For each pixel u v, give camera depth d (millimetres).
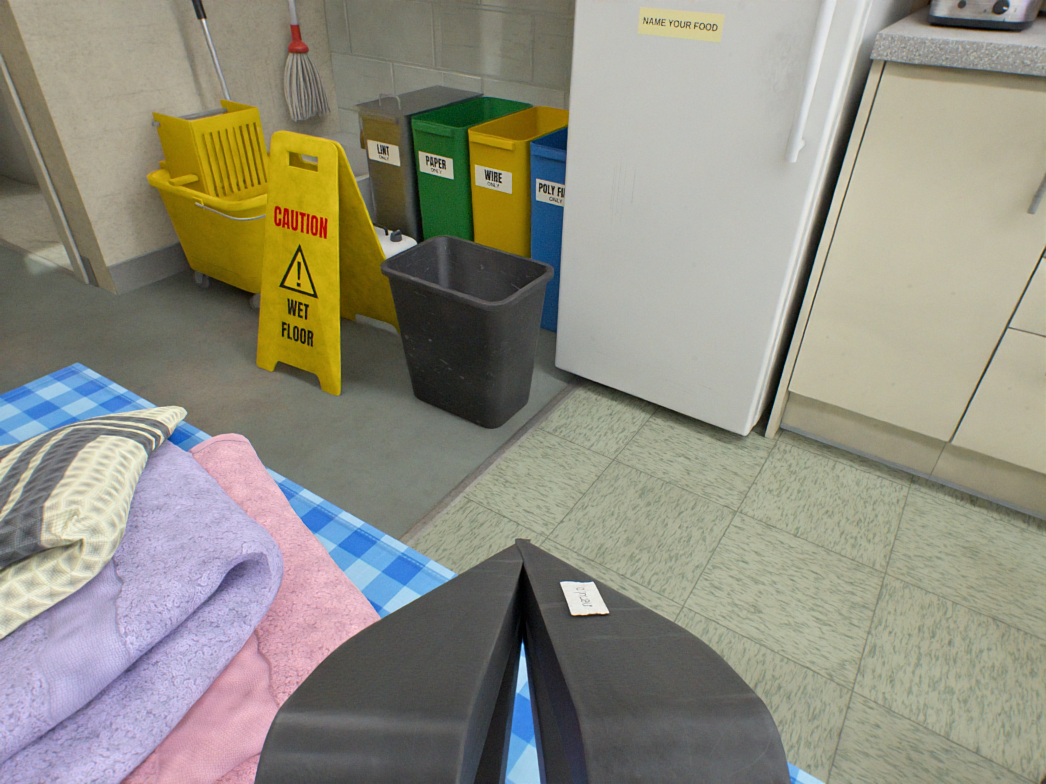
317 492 1521
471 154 1973
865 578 1365
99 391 475
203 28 2082
